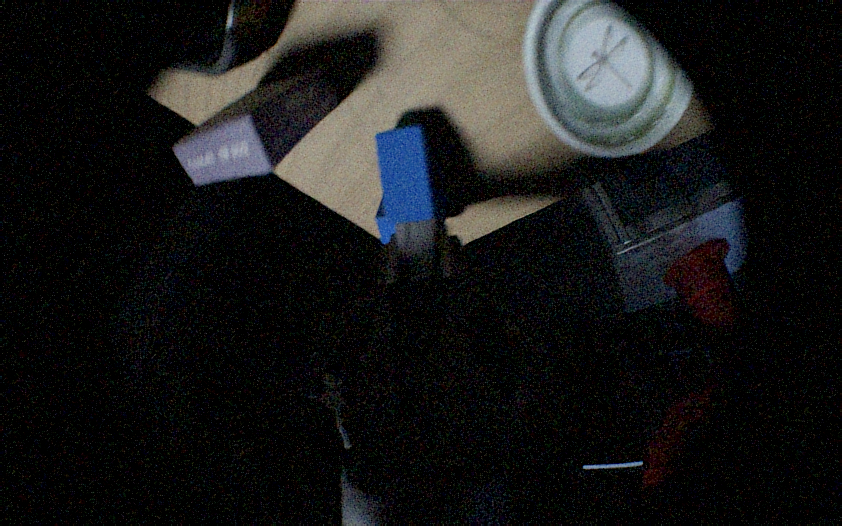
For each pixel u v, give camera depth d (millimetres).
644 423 224
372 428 82
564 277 1631
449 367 87
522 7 51
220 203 846
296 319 3856
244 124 51
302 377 98
